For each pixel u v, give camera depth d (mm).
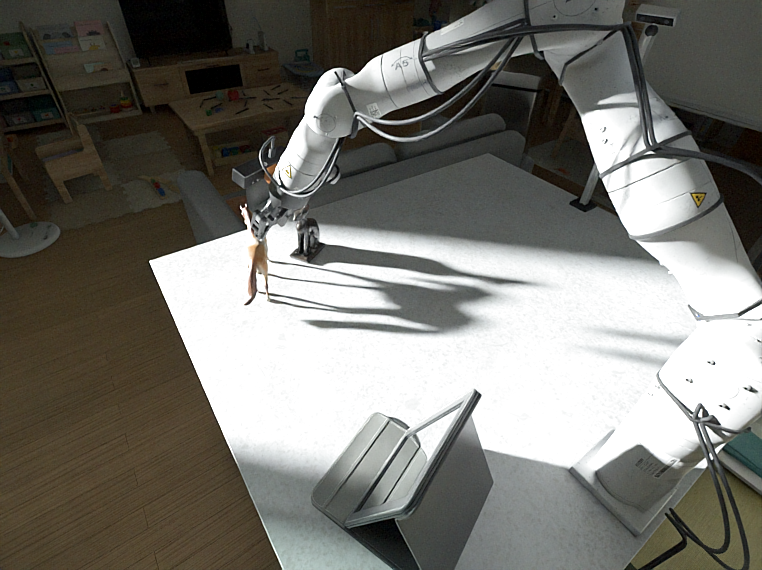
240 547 1232
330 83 551
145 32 3670
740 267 430
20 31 3400
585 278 1015
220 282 975
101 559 1199
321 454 664
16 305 1980
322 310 912
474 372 793
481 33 437
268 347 829
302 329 868
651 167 414
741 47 1705
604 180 465
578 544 573
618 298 962
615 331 882
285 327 871
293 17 4567
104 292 2063
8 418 1531
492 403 742
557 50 440
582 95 478
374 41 4843
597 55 466
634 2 3700
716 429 447
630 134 429
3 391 1618
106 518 1283
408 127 3849
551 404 743
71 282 2115
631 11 3740
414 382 773
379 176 1583
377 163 1641
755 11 1631
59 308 1972
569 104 4477
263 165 675
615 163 440
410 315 906
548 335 869
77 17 3555
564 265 1053
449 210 1245
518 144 1928
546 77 2157
